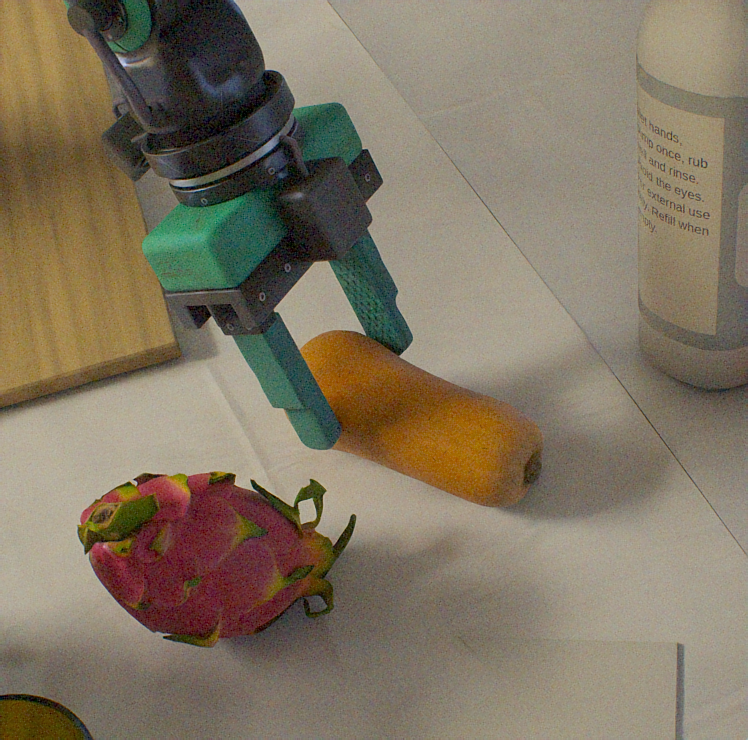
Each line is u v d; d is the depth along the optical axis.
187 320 0.655
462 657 0.640
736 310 0.692
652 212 0.679
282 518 0.642
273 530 0.632
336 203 0.637
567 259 0.825
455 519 0.698
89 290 0.840
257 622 0.638
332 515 0.710
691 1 0.609
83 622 0.681
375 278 0.712
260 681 0.645
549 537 0.683
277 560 0.631
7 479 0.757
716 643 0.626
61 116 0.983
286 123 0.635
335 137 0.669
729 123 0.620
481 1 1.047
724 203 0.649
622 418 0.730
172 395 0.787
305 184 0.631
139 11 0.584
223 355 0.805
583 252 0.828
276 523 0.636
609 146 0.899
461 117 0.941
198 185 0.632
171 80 0.603
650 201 0.676
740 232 0.660
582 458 0.716
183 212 0.642
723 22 0.601
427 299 0.816
